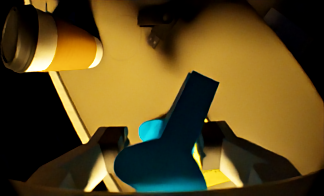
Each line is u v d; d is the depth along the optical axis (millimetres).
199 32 158
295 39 377
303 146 127
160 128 94
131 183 59
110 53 203
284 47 130
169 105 176
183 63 167
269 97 137
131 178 59
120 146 70
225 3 146
